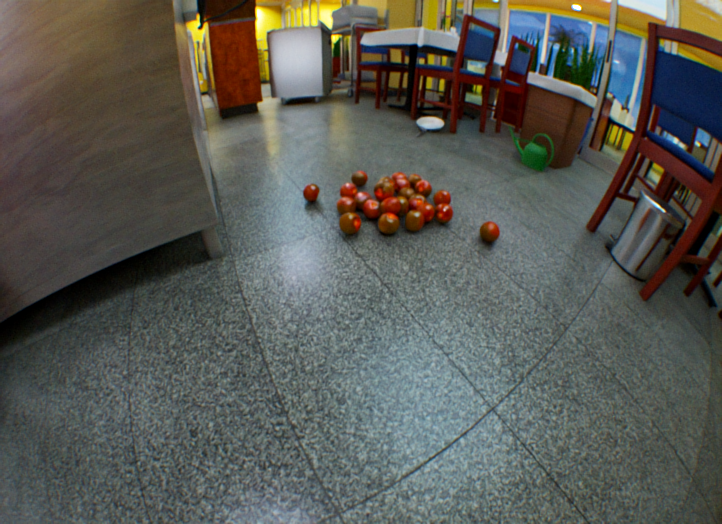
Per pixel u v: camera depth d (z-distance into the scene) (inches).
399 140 57.26
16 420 7.81
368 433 14.02
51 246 13.06
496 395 15.41
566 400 14.27
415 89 70.64
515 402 14.85
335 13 97.53
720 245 13.22
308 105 99.65
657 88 13.70
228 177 41.64
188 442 12.48
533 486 10.30
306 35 81.62
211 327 19.38
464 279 23.84
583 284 23.17
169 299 21.29
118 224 16.54
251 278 23.64
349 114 81.36
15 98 5.17
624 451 9.87
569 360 16.72
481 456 12.43
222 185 39.24
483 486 10.98
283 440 13.48
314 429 14.14
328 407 15.25
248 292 22.34
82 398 12.55
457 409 14.94
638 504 6.09
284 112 88.37
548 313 20.50
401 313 20.95
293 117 79.37
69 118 9.59
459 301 21.85
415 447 13.27
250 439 13.31
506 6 61.41
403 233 29.13
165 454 11.51
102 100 10.65
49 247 12.95
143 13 8.50
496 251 27.10
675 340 15.67
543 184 43.58
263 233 28.95
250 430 13.74
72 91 8.64
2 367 10.59
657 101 14.68
